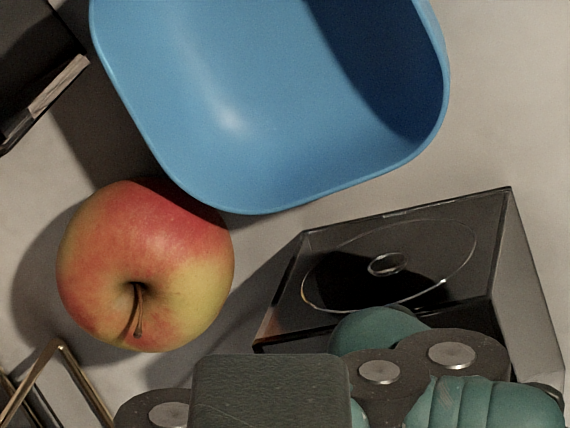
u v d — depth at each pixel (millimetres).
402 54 457
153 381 548
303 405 123
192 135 468
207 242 468
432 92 445
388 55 459
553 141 466
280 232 505
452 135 473
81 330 545
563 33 448
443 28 457
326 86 469
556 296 492
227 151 474
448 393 216
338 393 125
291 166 467
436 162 479
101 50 437
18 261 536
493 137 470
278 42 466
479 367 239
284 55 468
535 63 455
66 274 471
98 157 508
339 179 444
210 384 126
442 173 481
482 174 477
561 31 448
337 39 461
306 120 473
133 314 470
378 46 459
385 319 256
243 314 524
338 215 497
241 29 467
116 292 470
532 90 460
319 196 443
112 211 465
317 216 499
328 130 469
